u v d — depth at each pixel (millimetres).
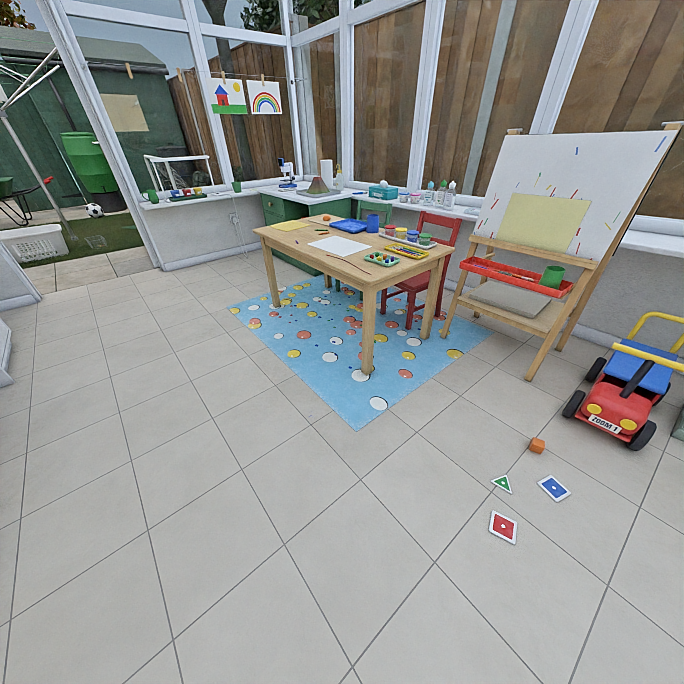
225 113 2414
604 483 1057
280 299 2285
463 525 957
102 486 1106
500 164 1326
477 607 798
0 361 1569
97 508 1042
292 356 1698
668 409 1313
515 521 958
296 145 3115
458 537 930
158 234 2661
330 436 1247
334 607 805
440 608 798
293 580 855
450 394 1420
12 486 1122
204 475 1124
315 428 1283
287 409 1376
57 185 5213
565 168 1163
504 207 1355
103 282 2656
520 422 1276
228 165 2797
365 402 1394
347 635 762
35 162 4944
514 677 701
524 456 1147
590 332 1707
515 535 926
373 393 1440
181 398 1457
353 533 947
